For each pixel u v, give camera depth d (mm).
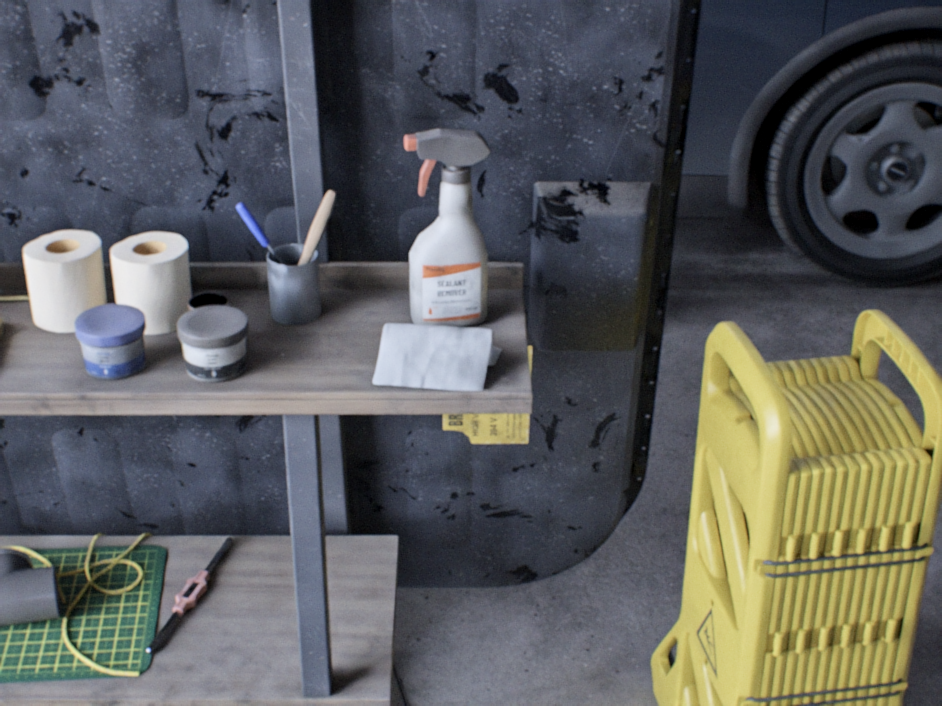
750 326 3765
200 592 2254
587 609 2824
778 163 3742
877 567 2074
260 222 2080
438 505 2455
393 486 2430
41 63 1910
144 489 2430
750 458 2034
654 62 1918
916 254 3881
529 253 2120
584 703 2608
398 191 2047
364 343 1939
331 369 1883
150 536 2384
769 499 1989
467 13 1866
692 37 1977
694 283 3963
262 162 2014
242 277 2058
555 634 2763
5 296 2029
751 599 2076
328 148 2000
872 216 4327
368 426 2340
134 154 2003
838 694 2181
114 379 1855
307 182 1968
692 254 4110
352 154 2007
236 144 1995
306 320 1979
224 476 2406
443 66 1915
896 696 2203
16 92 1934
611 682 2654
